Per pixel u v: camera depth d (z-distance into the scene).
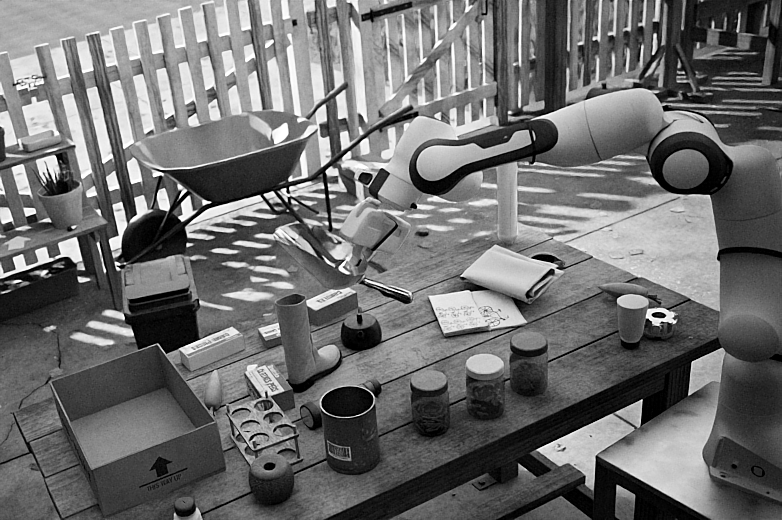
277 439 1.772
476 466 1.868
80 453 1.801
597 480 1.864
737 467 1.694
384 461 1.768
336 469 1.763
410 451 1.782
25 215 4.579
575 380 1.897
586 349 1.988
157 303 3.247
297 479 1.763
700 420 1.881
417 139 1.730
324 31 4.888
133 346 3.931
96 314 4.248
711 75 5.765
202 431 1.762
